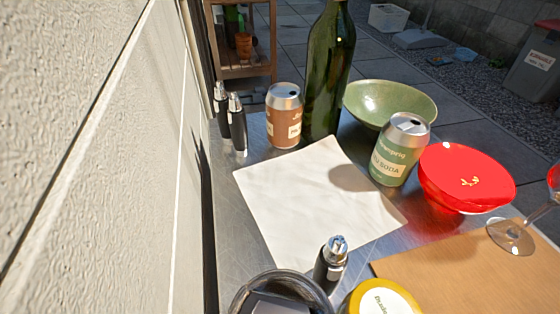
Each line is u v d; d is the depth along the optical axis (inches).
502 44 103.72
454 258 12.71
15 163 3.25
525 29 95.21
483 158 14.73
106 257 4.92
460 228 14.16
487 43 109.39
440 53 113.50
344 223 14.22
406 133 13.18
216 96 16.16
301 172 17.01
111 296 4.87
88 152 4.91
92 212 4.72
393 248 13.24
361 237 13.61
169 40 15.55
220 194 15.66
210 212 20.99
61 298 3.63
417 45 115.37
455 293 11.52
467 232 13.78
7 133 3.21
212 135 19.85
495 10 104.16
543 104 83.02
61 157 4.13
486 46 110.00
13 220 3.09
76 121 4.70
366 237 13.61
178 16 21.68
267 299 8.19
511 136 70.28
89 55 5.58
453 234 13.88
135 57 8.64
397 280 11.90
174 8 20.07
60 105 4.32
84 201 4.53
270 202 15.22
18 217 3.16
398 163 14.33
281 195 15.61
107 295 4.75
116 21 7.48
